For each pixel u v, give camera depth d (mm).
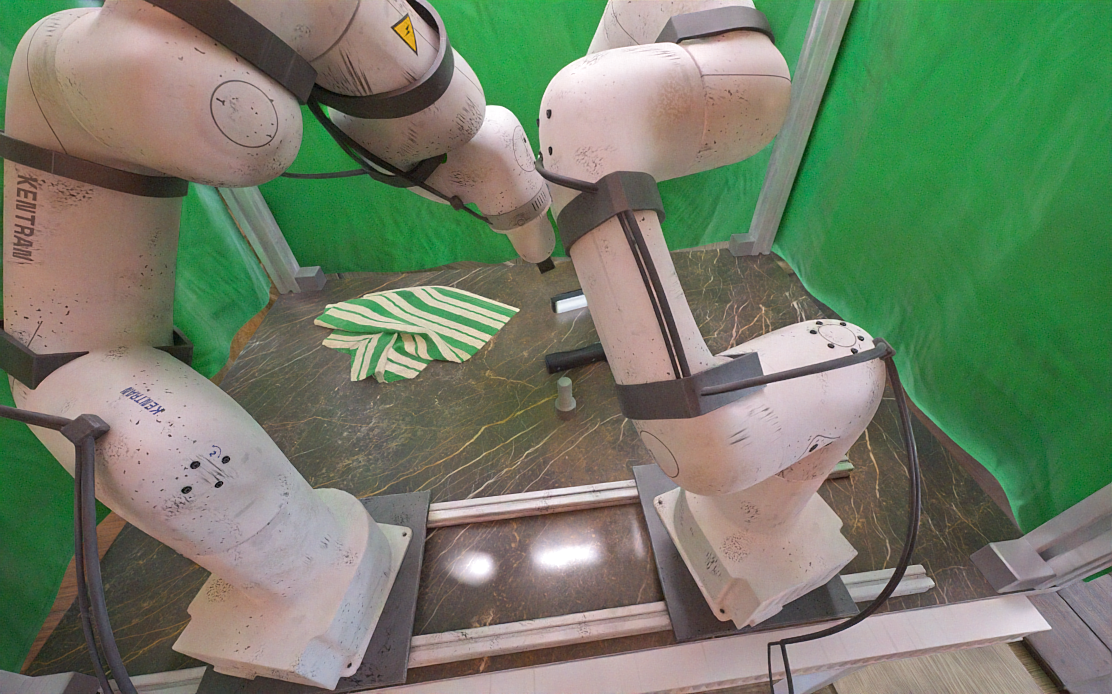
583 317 771
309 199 788
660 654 398
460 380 661
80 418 215
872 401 260
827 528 380
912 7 554
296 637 326
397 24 259
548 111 237
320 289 851
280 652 319
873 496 506
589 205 223
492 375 667
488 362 689
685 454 228
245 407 629
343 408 623
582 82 225
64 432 212
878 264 665
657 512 468
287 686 363
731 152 277
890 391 627
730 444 221
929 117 554
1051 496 446
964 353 532
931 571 444
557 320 766
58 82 205
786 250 893
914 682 1016
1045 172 438
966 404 538
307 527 329
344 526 387
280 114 219
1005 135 475
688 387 209
